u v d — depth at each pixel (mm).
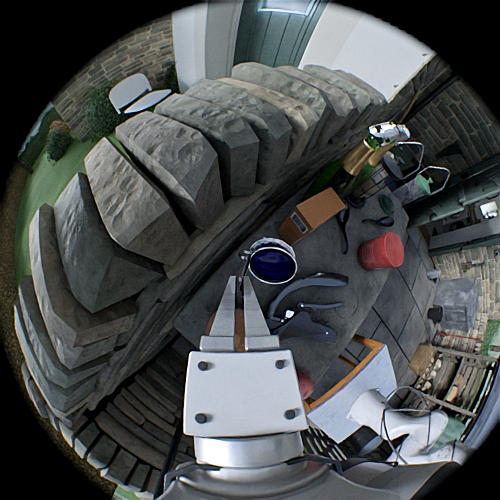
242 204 291
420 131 684
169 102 122
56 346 63
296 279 423
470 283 1032
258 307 138
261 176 249
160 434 314
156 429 324
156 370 674
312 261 436
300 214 284
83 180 97
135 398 387
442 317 1536
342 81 195
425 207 1047
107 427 148
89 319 100
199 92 140
